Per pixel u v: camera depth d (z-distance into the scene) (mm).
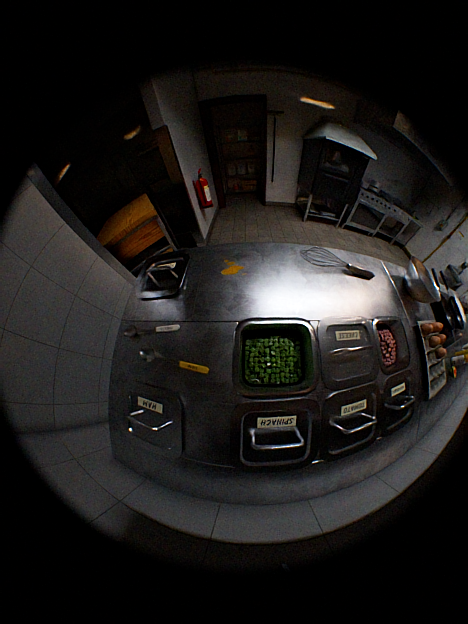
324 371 211
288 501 101
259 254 340
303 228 1765
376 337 220
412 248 1308
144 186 1417
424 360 159
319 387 205
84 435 141
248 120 868
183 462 158
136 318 295
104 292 380
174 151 519
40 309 112
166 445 172
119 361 251
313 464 139
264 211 2044
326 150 643
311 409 187
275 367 267
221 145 1418
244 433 187
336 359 223
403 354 201
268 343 275
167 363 245
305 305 271
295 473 136
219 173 1522
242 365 277
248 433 187
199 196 1154
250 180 2118
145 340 269
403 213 881
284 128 695
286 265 318
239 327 261
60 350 177
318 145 645
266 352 268
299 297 280
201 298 298
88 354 292
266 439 179
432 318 200
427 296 167
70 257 198
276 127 702
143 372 239
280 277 304
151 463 149
